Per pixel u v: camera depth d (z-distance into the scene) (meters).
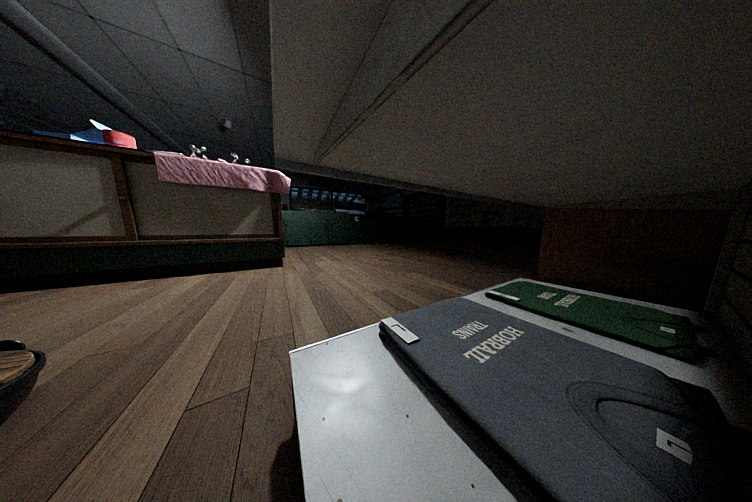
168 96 2.619
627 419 0.149
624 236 0.491
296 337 0.436
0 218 0.729
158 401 0.273
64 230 0.810
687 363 0.236
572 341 0.244
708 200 0.349
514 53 0.075
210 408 0.262
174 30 1.758
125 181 0.879
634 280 0.483
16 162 0.731
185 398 0.278
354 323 0.501
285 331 0.463
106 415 0.253
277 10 0.060
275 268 1.234
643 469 0.116
